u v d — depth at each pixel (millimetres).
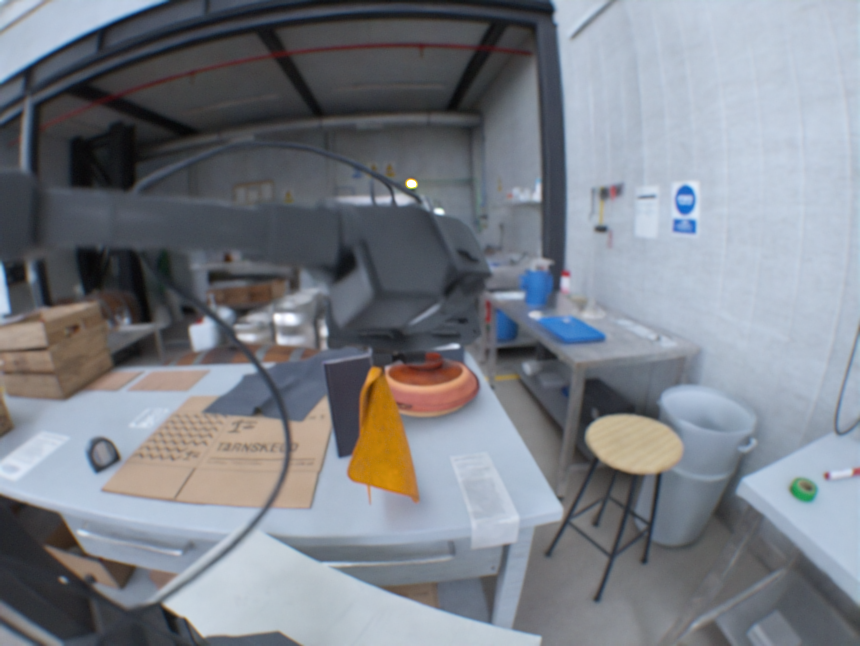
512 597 608
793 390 944
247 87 3687
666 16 1210
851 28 389
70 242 85
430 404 740
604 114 2026
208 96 3661
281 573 367
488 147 4831
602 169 2187
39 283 2303
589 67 2051
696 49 1120
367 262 170
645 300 1913
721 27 927
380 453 433
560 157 2642
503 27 2522
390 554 521
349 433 650
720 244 1300
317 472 601
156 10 1842
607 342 1525
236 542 155
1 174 54
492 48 2835
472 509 519
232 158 5362
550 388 2336
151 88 2927
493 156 4646
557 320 1889
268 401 818
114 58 1911
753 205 1077
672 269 1654
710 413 1295
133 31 1861
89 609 99
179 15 1914
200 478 552
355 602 336
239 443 675
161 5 1813
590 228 2462
